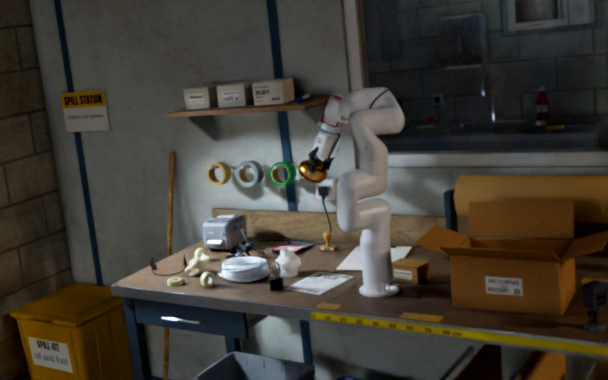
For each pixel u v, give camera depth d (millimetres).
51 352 3969
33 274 4270
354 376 3506
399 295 2661
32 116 4244
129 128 3983
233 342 3772
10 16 4118
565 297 2352
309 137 3376
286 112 3411
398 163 3180
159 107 3836
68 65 4134
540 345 2220
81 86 4120
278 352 3731
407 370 3341
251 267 2999
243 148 3593
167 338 3823
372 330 3400
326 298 2729
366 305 2614
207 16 3551
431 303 2553
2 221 4103
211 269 3234
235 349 3781
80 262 4427
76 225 4379
